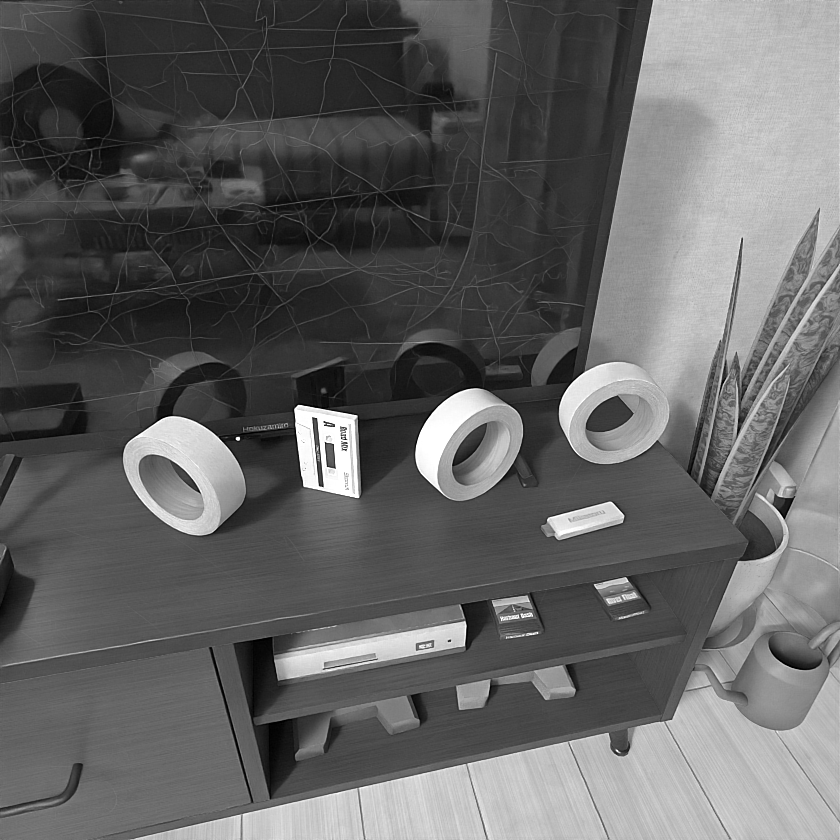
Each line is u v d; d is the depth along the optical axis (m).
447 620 0.679
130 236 0.546
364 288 0.619
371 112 0.534
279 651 0.644
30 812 0.572
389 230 0.592
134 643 0.527
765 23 0.746
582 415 0.691
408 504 0.673
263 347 0.630
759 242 0.911
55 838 0.663
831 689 0.972
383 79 0.522
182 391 0.637
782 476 1.037
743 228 0.892
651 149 0.800
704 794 0.842
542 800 0.832
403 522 0.650
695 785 0.851
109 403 0.627
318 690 0.663
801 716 0.903
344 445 0.644
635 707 0.813
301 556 0.609
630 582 0.780
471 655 0.700
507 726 0.789
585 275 0.665
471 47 0.523
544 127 0.572
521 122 0.565
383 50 0.510
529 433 0.784
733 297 0.785
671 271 0.906
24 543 0.618
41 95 0.478
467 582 0.586
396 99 0.532
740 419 0.902
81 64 0.473
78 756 0.598
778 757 0.885
